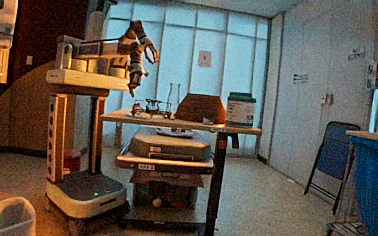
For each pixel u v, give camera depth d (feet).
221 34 12.301
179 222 4.789
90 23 4.819
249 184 8.417
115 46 3.551
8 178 6.022
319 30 8.301
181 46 12.074
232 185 8.170
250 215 5.854
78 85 4.393
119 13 11.543
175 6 11.891
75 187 4.622
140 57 3.382
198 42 12.171
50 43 8.280
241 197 7.090
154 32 11.845
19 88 8.270
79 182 4.927
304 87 9.159
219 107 3.605
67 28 8.286
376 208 3.872
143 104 12.013
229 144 12.741
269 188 8.105
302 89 9.297
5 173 6.326
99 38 4.858
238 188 7.902
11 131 8.341
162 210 5.718
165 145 5.010
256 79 12.710
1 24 2.642
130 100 11.912
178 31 12.001
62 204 4.141
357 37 6.339
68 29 8.291
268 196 7.309
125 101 11.880
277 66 11.565
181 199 6.548
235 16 12.337
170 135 5.867
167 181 5.581
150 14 11.755
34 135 8.406
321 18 8.181
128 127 11.984
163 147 4.998
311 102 8.592
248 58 12.576
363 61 6.076
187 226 4.700
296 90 9.765
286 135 10.255
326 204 6.789
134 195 5.686
